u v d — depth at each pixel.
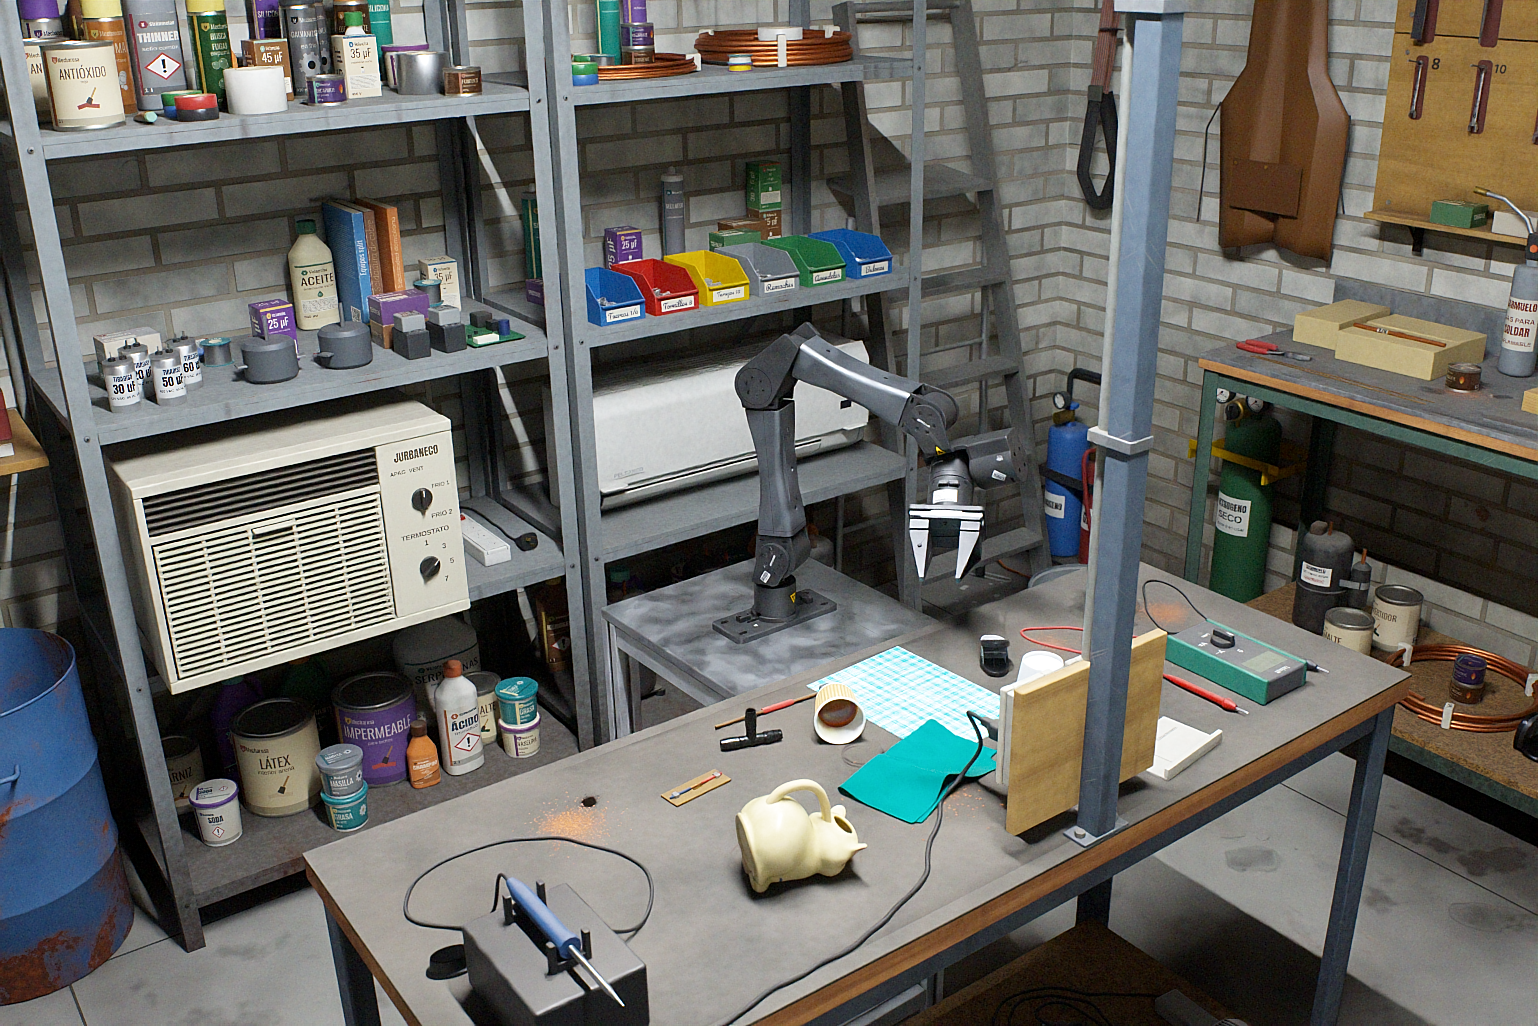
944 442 1.893
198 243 2.736
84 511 2.758
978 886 1.441
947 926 1.392
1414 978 2.529
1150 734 1.563
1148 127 1.234
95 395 2.449
